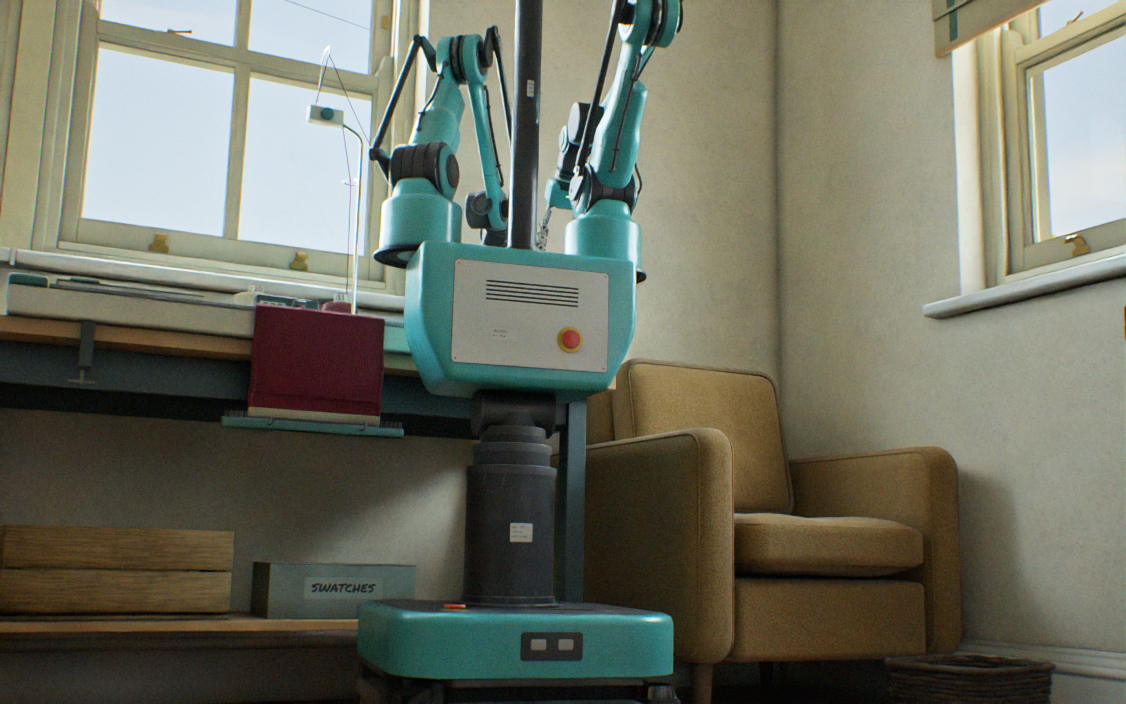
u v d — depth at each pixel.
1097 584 2.298
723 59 3.379
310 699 2.578
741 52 3.412
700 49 3.346
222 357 2.160
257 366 2.092
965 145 2.781
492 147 2.455
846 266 3.085
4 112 2.563
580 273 2.069
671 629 1.887
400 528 2.746
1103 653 2.262
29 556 2.051
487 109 2.423
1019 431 2.510
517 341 2.013
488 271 2.017
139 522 2.490
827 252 3.163
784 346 3.297
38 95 2.592
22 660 2.336
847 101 3.147
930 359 2.772
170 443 2.541
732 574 2.268
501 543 1.990
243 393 2.194
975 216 2.762
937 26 2.836
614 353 2.066
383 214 2.112
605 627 1.809
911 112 2.914
